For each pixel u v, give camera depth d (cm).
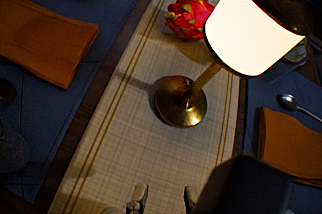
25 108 27.0
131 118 30.4
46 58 30.1
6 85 27.4
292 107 38.5
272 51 14.4
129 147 28.0
